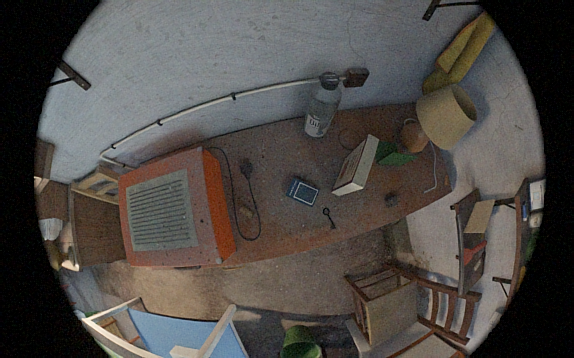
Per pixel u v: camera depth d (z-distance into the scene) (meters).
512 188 0.247
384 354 0.577
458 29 0.192
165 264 0.347
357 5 0.200
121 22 0.102
